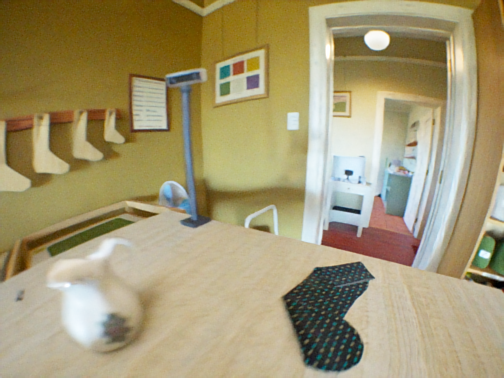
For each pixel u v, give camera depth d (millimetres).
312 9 696
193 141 1475
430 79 1546
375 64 1833
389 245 2308
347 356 155
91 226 858
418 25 530
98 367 125
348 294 237
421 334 166
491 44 258
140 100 950
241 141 1377
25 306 160
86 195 852
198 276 277
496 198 505
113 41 609
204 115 1437
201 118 1464
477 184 613
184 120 365
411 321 185
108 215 1011
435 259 978
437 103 1641
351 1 581
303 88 1003
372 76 1940
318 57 858
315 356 152
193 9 891
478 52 368
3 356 82
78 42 449
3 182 390
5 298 157
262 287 258
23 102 368
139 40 737
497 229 677
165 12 749
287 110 1117
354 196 2825
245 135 1340
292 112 1108
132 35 680
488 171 515
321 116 1023
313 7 685
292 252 348
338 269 286
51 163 592
